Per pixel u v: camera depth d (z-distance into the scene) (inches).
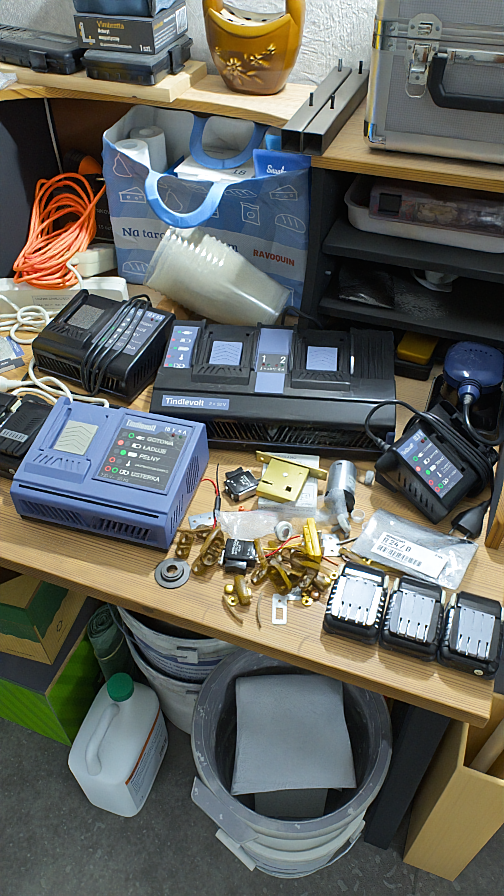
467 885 48.65
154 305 49.26
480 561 33.16
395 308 42.41
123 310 43.02
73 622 50.83
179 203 45.86
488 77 30.96
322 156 35.51
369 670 29.26
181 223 41.32
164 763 54.87
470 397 36.06
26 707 52.47
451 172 33.81
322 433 36.55
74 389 42.74
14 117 46.99
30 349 45.74
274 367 38.77
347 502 34.55
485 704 28.14
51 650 47.97
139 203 46.75
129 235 48.53
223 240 46.81
